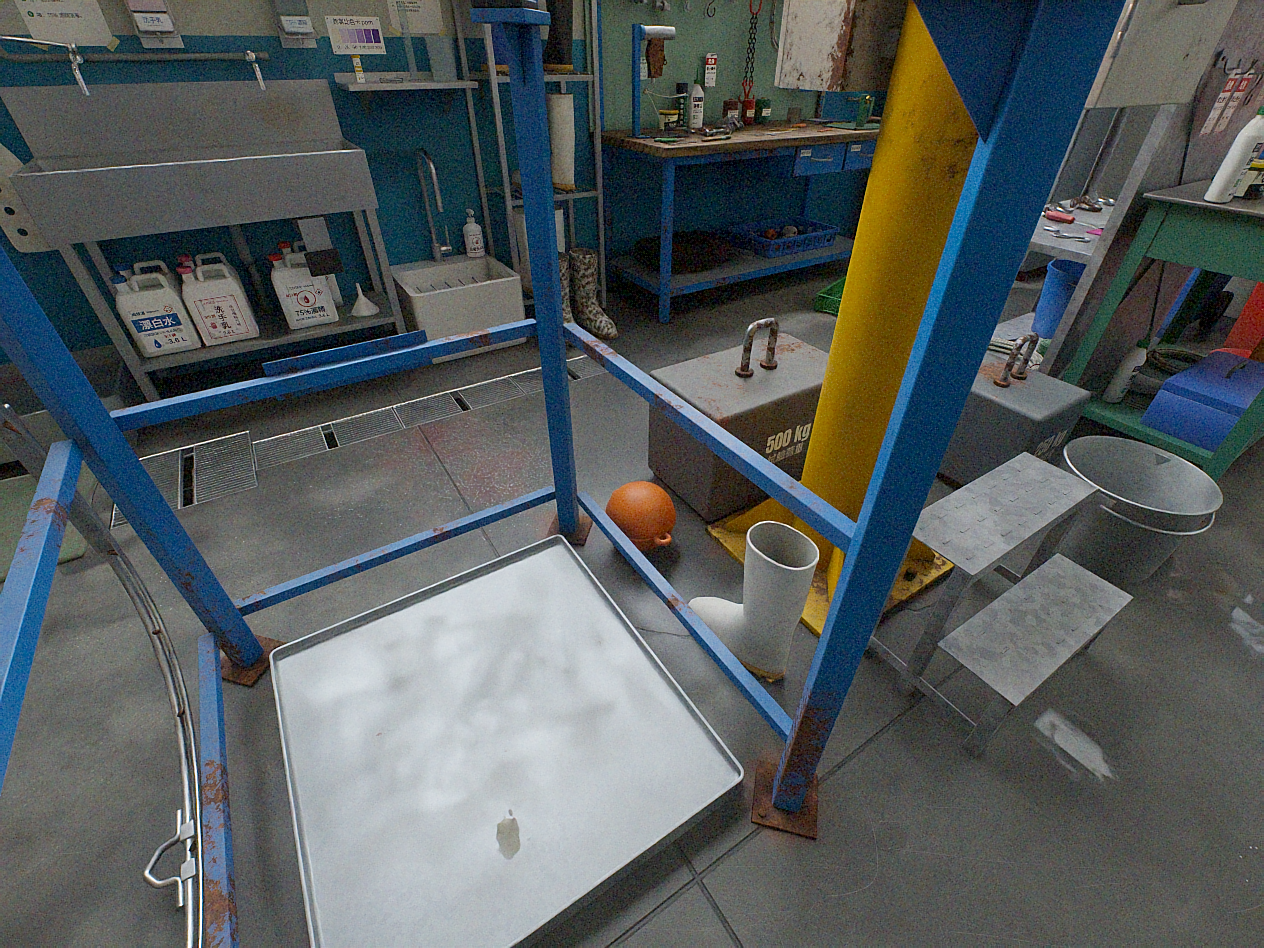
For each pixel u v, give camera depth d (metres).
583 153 2.934
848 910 0.946
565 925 0.927
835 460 1.341
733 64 3.106
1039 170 0.407
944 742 1.179
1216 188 1.464
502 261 2.995
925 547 1.546
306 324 2.324
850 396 1.239
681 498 1.805
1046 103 0.385
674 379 1.637
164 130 2.049
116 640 1.365
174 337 2.104
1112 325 2.047
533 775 1.085
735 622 1.275
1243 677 1.305
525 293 3.158
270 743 1.166
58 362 0.856
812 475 1.424
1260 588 1.525
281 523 1.707
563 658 1.295
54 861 0.990
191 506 1.767
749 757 1.152
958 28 0.389
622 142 2.674
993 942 0.911
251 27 2.044
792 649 1.361
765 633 1.196
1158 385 2.024
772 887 0.972
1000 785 1.110
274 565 1.569
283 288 2.215
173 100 2.022
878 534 0.634
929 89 0.900
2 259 0.775
